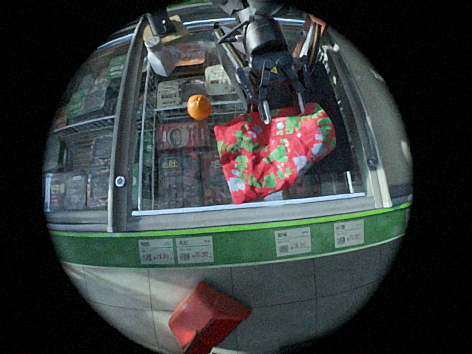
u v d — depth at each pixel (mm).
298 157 343
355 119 394
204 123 613
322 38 454
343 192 641
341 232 346
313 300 1044
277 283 1076
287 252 345
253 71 268
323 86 412
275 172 366
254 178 363
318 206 356
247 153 376
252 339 1001
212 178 614
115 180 369
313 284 1067
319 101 402
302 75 280
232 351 983
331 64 446
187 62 605
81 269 1104
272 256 346
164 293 1074
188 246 348
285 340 990
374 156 373
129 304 1057
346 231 346
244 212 357
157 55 364
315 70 422
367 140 383
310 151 335
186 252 347
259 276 1088
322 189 640
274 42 236
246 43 255
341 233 346
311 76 418
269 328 1015
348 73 415
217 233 349
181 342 780
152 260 347
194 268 1106
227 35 249
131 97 419
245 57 431
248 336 1007
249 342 997
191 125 613
